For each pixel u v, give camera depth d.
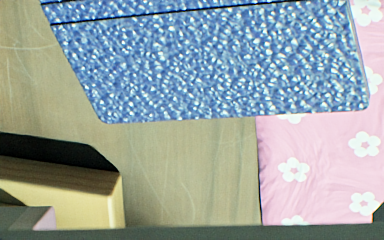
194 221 0.407
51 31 0.358
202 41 0.327
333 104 0.336
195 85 0.345
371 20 0.318
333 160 0.364
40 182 0.394
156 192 0.401
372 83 0.335
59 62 0.367
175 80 0.346
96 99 0.364
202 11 0.315
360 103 0.333
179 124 0.372
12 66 0.374
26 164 0.402
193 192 0.395
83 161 0.400
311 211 0.383
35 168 0.400
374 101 0.340
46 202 0.398
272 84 0.335
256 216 0.395
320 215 0.383
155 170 0.392
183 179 0.392
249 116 0.352
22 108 0.388
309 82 0.330
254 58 0.327
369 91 0.333
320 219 0.384
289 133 0.361
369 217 0.377
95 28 0.333
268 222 0.393
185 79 0.344
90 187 0.391
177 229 0.062
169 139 0.379
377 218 0.120
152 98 0.356
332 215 0.381
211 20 0.318
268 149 0.369
